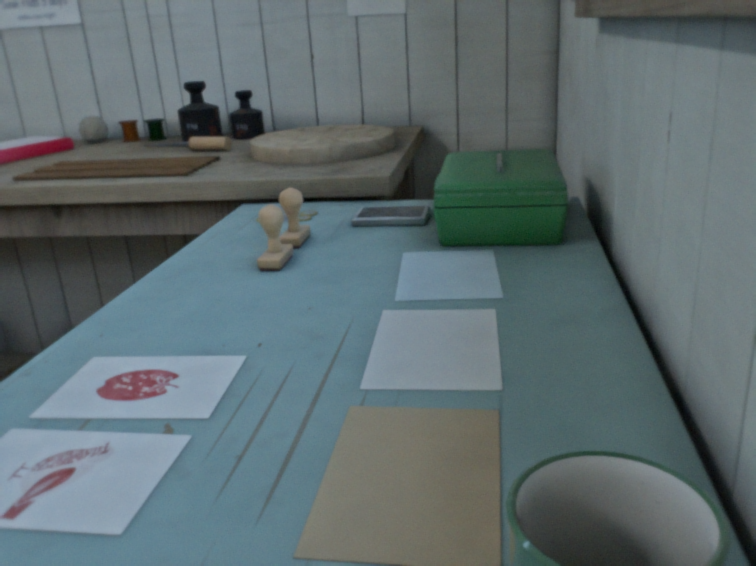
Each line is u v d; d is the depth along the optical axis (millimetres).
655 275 631
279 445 487
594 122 1018
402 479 440
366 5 1615
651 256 647
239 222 1073
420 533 393
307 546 388
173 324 705
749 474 398
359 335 652
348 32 1646
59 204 1306
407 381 561
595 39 1006
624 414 496
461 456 459
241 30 1683
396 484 436
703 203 485
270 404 541
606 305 682
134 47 1740
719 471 452
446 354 602
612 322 644
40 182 1281
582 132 1159
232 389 568
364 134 1392
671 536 293
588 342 608
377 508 415
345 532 397
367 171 1186
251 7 1660
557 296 712
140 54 1744
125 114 1808
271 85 1720
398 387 552
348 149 1295
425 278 784
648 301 661
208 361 617
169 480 456
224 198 1204
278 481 448
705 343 481
